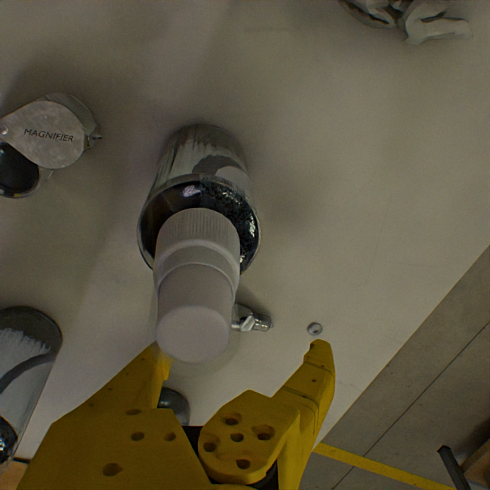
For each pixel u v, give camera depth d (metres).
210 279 0.104
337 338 0.247
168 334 0.097
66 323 0.234
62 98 0.184
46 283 0.223
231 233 0.126
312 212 0.212
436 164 0.205
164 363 0.185
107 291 0.227
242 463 0.115
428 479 1.722
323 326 0.243
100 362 0.247
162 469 0.109
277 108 0.190
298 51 0.181
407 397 1.523
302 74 0.185
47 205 0.205
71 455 0.122
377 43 0.181
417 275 0.231
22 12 0.170
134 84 0.183
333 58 0.182
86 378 0.252
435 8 0.144
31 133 0.173
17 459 0.278
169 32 0.175
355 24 0.177
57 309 0.230
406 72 0.186
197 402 0.263
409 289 0.234
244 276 0.226
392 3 0.155
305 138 0.197
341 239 0.220
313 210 0.212
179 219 0.125
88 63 0.179
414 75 0.187
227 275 0.109
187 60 0.180
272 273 0.226
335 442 1.607
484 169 0.207
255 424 0.122
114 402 0.151
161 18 0.173
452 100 0.192
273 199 0.209
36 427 0.267
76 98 0.184
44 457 0.124
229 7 0.173
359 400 1.520
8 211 0.205
